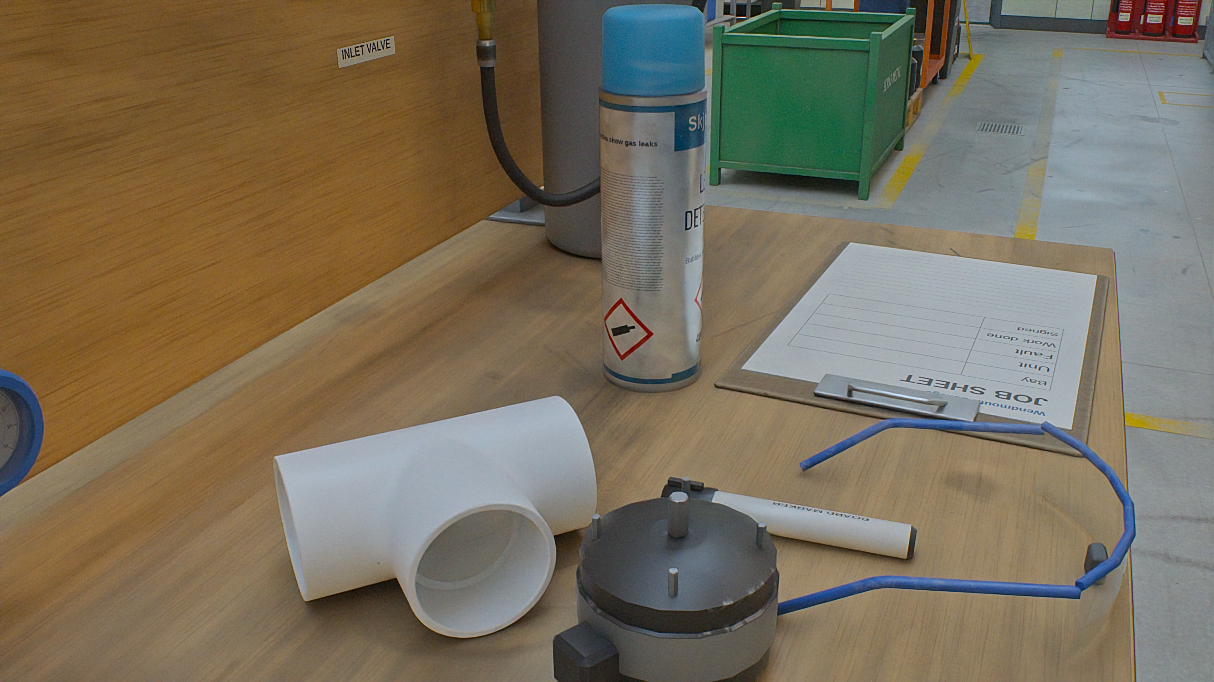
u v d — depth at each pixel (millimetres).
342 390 700
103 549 533
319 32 698
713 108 4410
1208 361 2833
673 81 612
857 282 858
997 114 5868
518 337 777
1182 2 8481
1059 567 506
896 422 571
